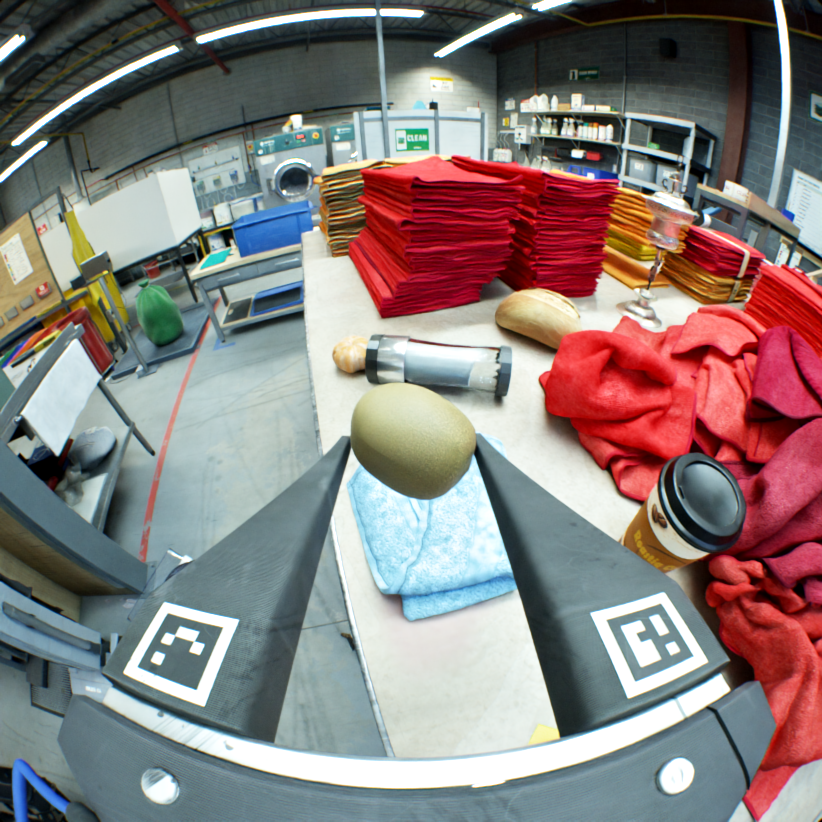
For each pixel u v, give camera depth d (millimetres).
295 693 787
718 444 265
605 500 296
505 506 85
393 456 106
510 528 79
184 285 3613
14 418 563
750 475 222
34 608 449
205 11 1065
